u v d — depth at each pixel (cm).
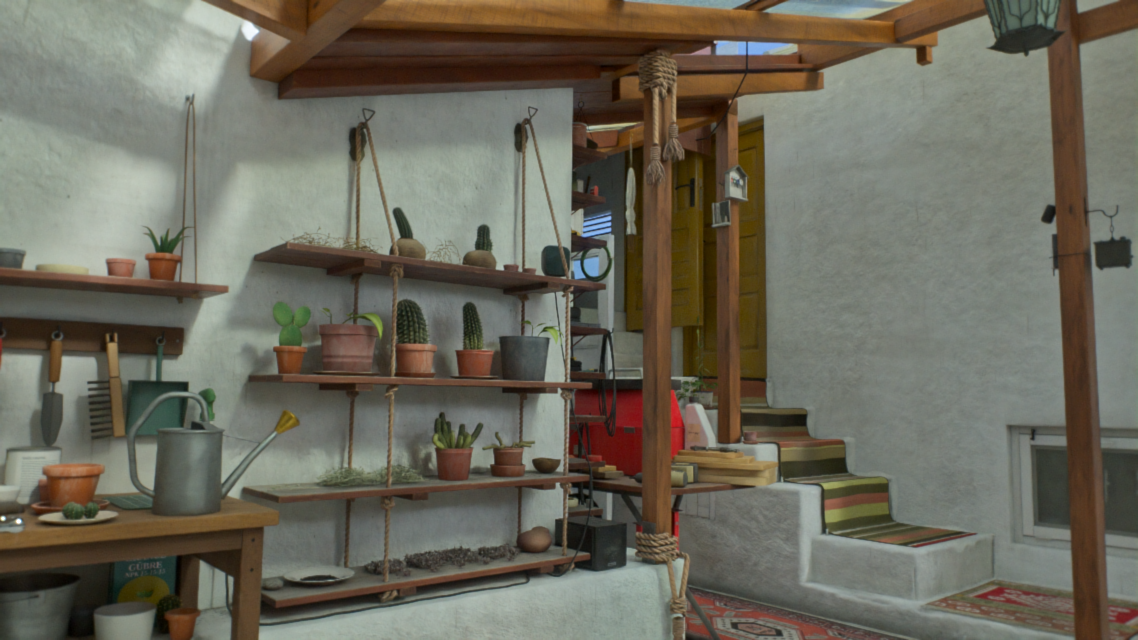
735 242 461.0
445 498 253.7
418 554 234.9
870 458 481.0
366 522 236.4
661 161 282.3
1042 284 416.0
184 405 202.5
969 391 440.0
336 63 221.1
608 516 484.9
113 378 192.0
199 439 164.1
